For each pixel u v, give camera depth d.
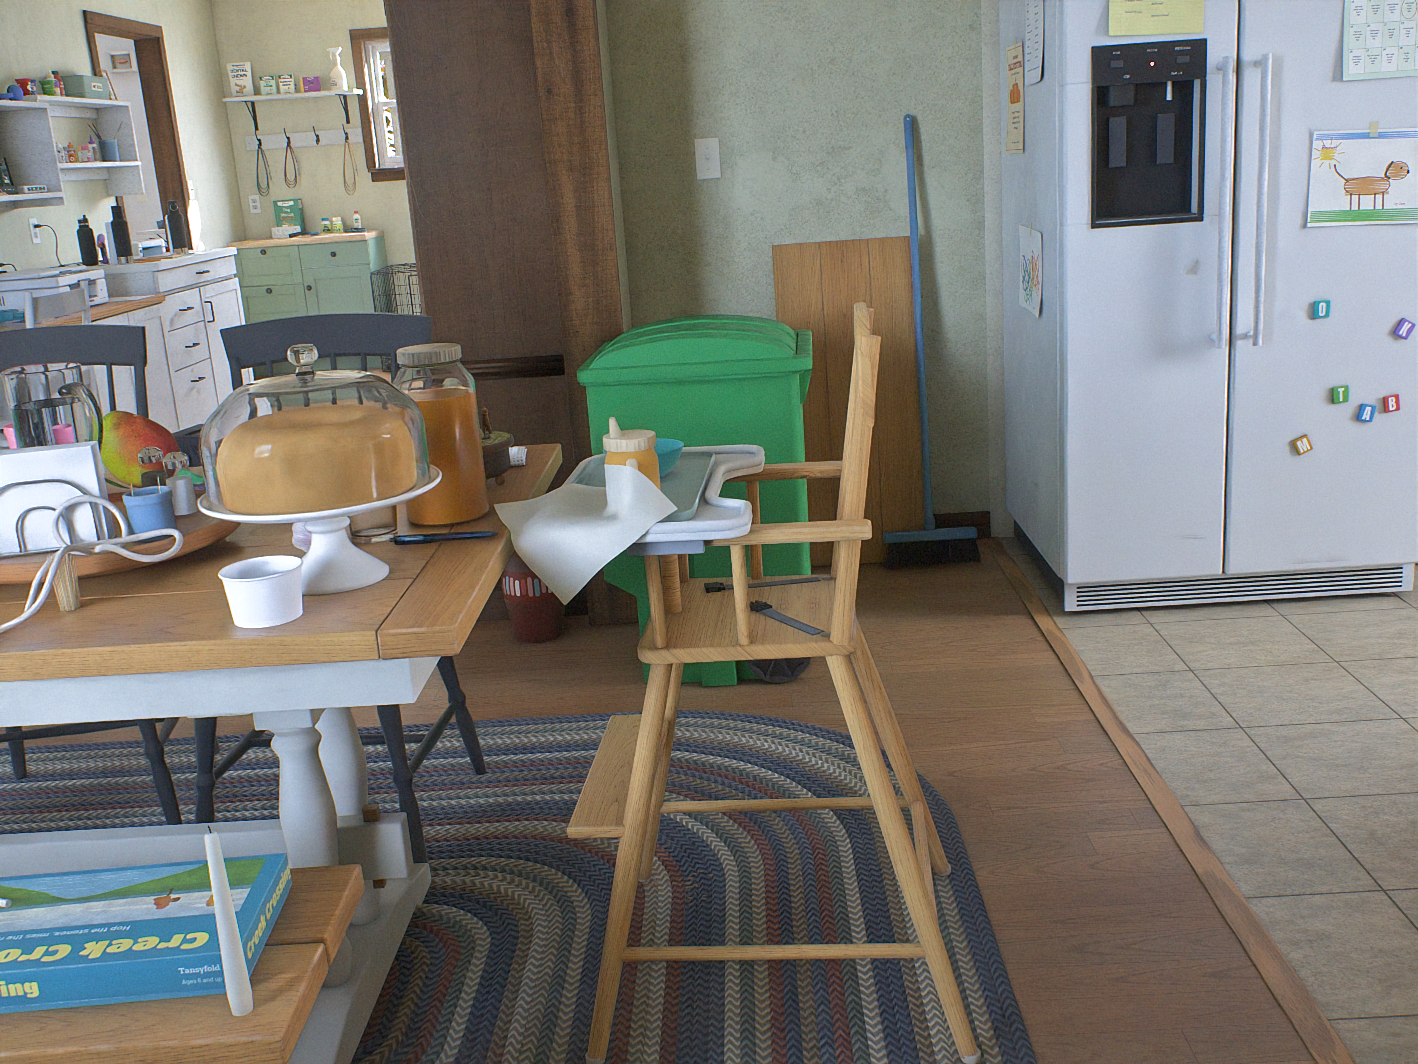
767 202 4.118
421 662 1.617
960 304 4.189
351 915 1.564
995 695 3.159
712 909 2.347
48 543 1.763
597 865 2.516
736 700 3.235
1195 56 3.208
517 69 3.552
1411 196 3.284
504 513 1.944
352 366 9.129
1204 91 3.228
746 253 4.158
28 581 1.677
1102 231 3.318
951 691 3.199
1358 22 3.186
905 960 2.159
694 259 4.164
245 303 8.950
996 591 3.869
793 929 2.271
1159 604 3.608
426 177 3.625
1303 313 3.362
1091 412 3.432
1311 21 3.189
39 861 2.073
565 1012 2.088
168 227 6.875
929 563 4.111
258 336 2.734
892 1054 1.941
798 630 1.933
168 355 6.419
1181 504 3.490
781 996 2.092
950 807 2.650
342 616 1.543
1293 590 3.593
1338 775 2.668
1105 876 2.370
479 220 3.652
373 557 1.697
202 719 2.494
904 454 4.145
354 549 1.677
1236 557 3.524
